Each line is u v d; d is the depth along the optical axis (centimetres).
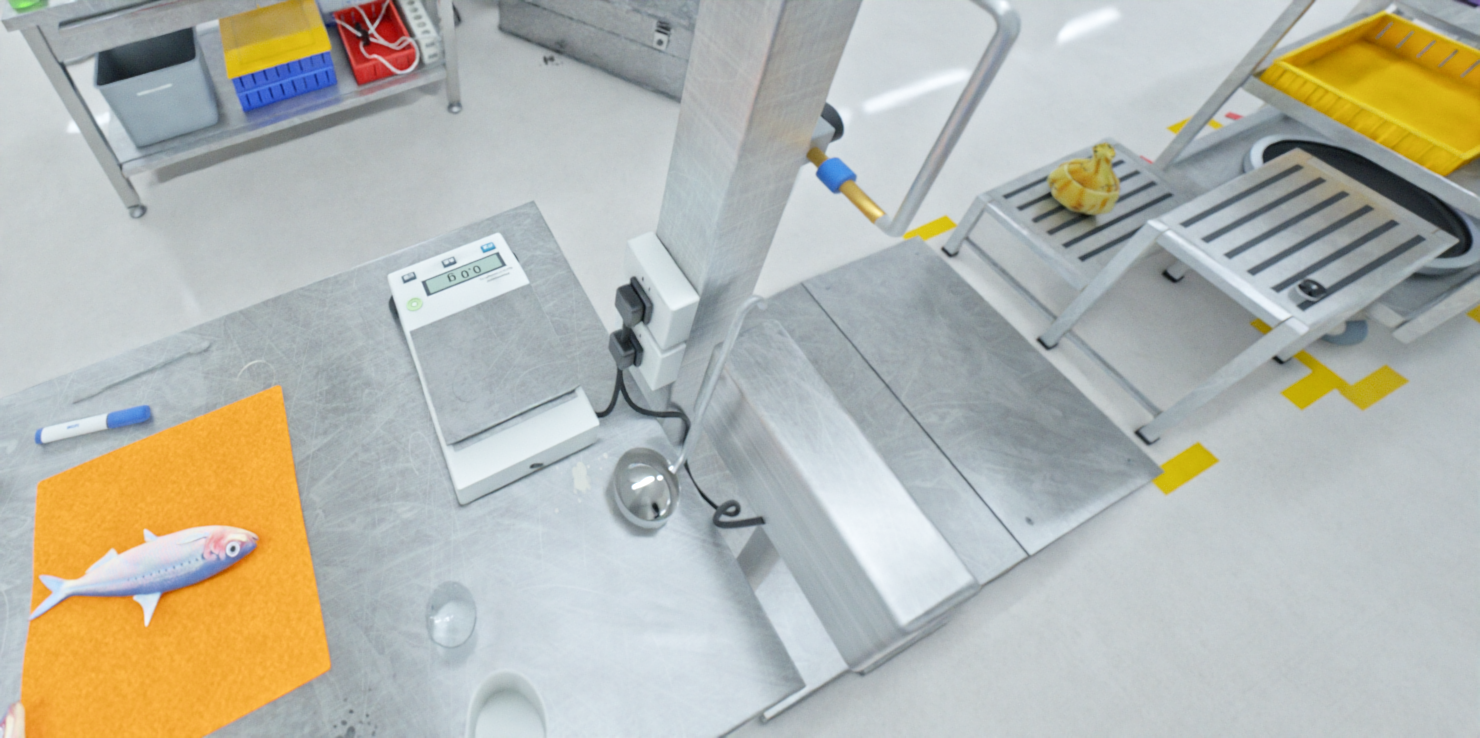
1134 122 213.4
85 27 164.4
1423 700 116.7
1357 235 131.1
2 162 230.4
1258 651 122.5
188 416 89.2
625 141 220.4
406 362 92.7
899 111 222.8
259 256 196.7
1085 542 135.7
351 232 200.9
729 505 80.2
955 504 138.3
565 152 218.6
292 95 216.7
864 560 56.5
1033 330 167.4
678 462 76.7
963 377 158.0
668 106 230.8
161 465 84.6
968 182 200.6
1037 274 178.1
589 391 88.4
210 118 207.9
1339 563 130.9
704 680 67.3
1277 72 154.5
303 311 99.2
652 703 66.3
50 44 167.3
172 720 67.2
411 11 233.7
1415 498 137.7
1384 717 115.5
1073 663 122.8
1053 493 139.8
